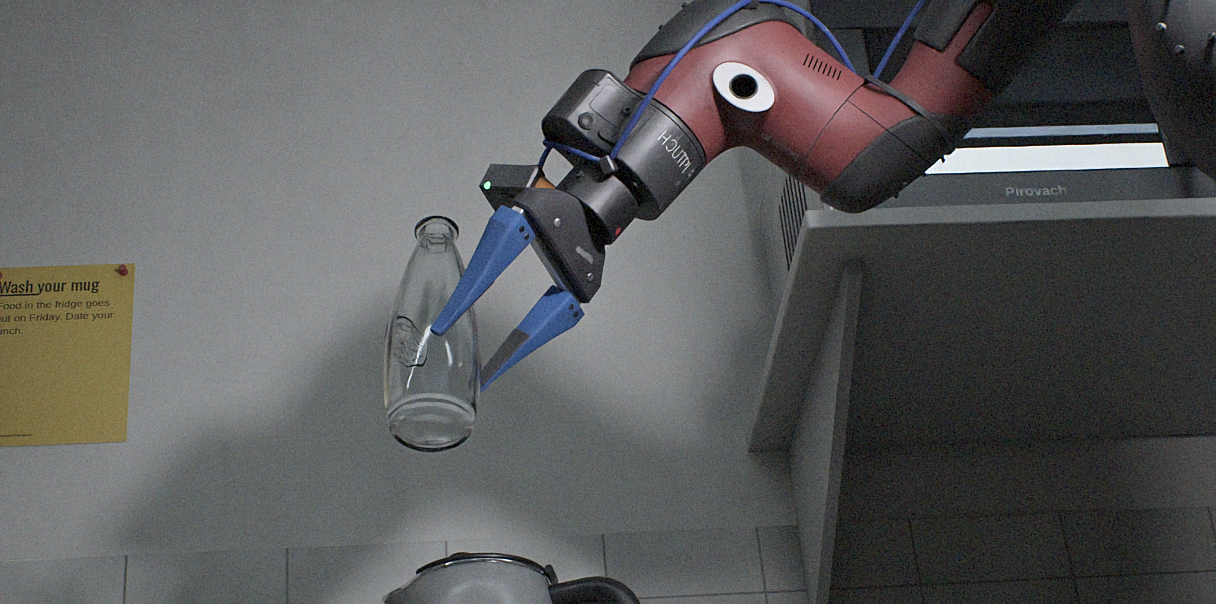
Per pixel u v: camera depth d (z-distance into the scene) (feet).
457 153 7.035
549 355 6.626
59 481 6.287
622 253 6.854
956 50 4.403
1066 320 5.852
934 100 4.422
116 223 6.802
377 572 6.162
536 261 6.817
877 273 5.542
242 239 6.797
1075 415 6.392
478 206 6.922
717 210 6.969
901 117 4.436
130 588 6.089
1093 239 5.473
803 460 6.189
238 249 6.775
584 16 7.392
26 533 6.189
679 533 6.288
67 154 6.940
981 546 6.323
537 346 4.507
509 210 4.334
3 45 7.171
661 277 6.811
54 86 7.089
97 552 6.169
